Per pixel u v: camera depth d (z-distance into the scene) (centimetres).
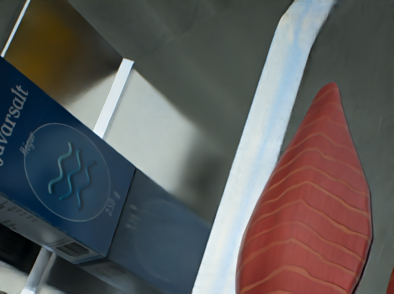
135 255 33.5
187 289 28.1
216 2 67.2
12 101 32.0
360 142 23.3
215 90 35.5
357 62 25.9
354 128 24.0
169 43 44.5
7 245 40.9
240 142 26.9
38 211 32.5
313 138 23.9
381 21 26.0
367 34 26.3
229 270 24.8
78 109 45.3
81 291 36.4
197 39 41.0
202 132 34.3
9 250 41.0
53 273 40.9
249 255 22.5
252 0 37.3
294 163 23.5
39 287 41.6
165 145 37.2
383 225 20.5
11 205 31.8
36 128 32.9
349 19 27.8
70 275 38.7
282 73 28.6
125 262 34.0
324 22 28.8
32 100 33.0
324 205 21.7
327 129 24.0
